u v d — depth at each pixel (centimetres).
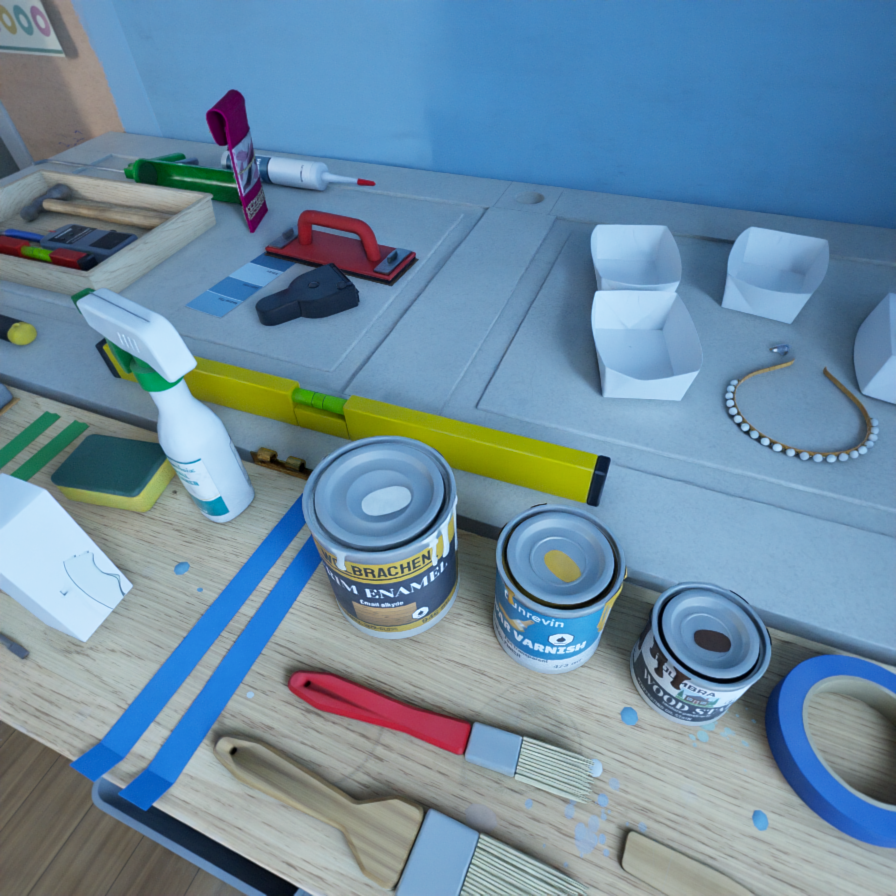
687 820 35.7
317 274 78.8
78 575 43.2
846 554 48.7
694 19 81.0
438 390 65.4
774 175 90.5
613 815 36.1
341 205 101.0
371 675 42.7
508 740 38.2
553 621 36.1
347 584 39.5
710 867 34.1
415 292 81.1
